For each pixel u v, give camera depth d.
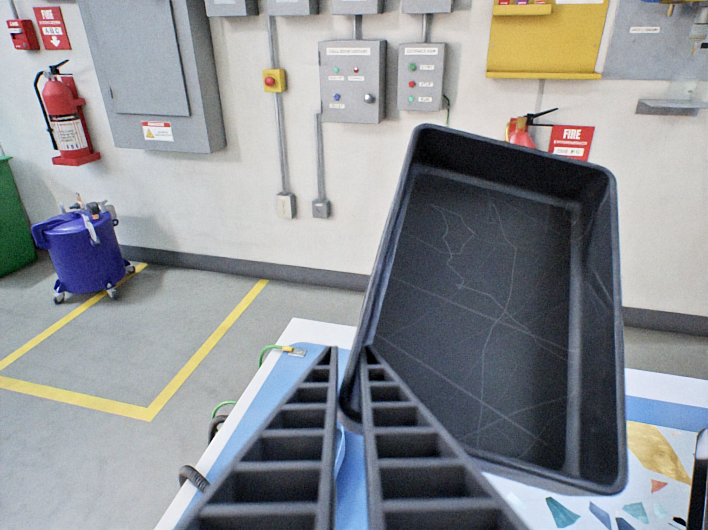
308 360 0.488
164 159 2.234
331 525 0.086
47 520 1.233
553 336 0.177
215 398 1.632
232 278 2.406
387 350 0.170
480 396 0.164
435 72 1.643
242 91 1.970
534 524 0.325
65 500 1.285
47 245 2.068
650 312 1.940
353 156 1.974
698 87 1.544
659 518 0.328
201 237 2.396
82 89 2.173
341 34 1.761
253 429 0.406
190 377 1.731
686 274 1.836
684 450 0.380
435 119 1.814
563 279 0.191
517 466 0.129
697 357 1.809
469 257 0.193
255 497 0.092
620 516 0.330
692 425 0.405
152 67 1.853
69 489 1.316
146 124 1.998
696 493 0.329
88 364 1.802
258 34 1.842
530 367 0.170
